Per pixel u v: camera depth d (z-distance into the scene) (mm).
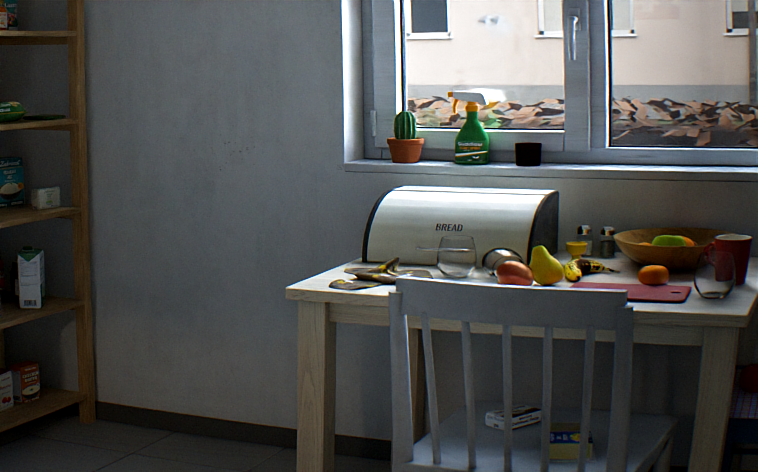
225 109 3312
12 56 3654
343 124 3147
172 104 3392
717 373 2085
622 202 2799
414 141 3078
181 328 3392
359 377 3132
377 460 3086
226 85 3309
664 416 2189
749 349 2553
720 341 2085
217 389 3340
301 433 2505
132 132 3456
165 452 3204
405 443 2021
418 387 2968
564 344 2866
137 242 3456
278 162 3239
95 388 3539
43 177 3609
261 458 3138
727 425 2120
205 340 3355
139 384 3464
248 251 3286
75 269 3484
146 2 3425
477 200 2763
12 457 3160
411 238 2736
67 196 3569
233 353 3313
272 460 3118
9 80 3662
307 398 2498
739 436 2146
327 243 3174
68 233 3570
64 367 3591
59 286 3591
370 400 3117
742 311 2076
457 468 1978
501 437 2138
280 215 3238
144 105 3435
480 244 2657
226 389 3326
